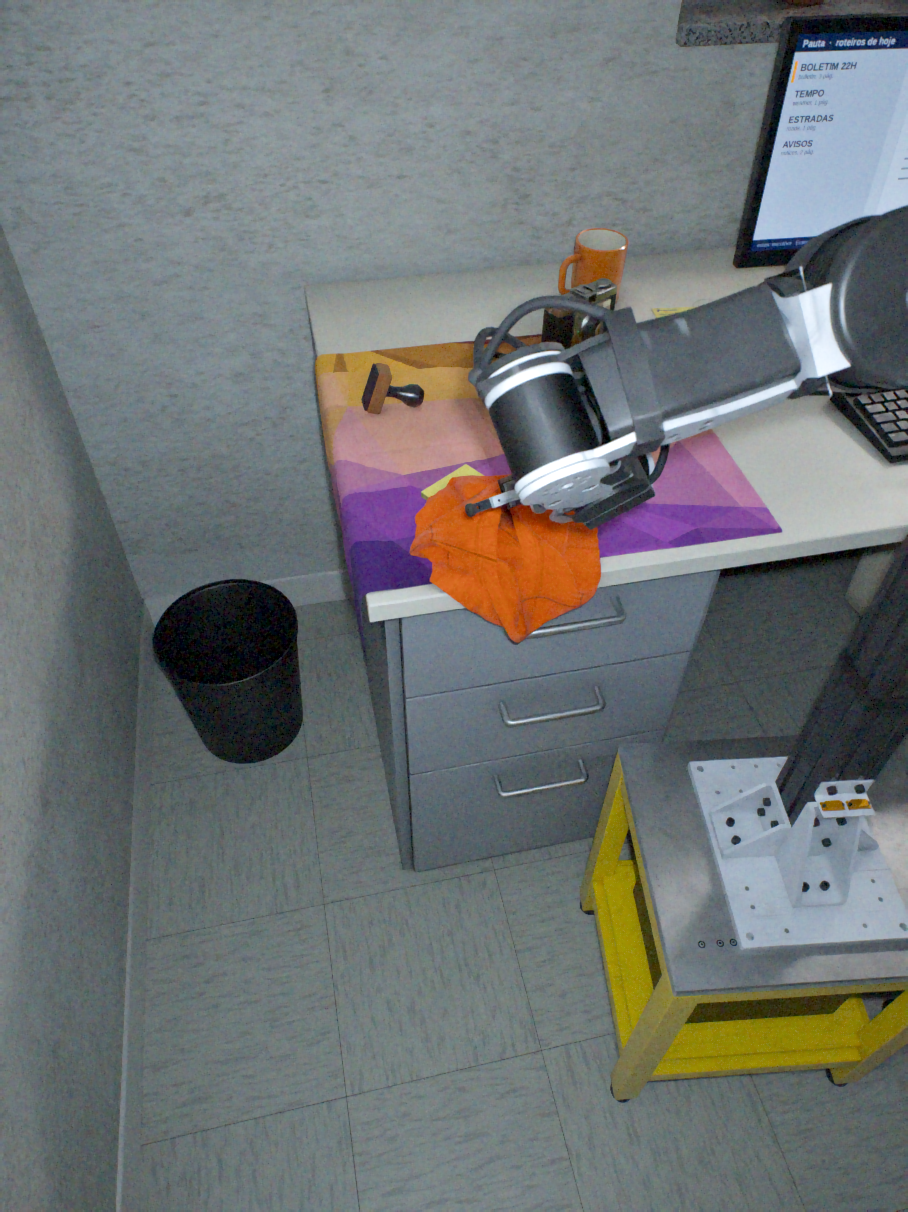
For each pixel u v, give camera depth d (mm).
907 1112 1268
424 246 1405
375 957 1411
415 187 1334
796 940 954
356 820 1579
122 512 1657
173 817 1578
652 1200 1190
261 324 1442
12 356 1205
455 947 1424
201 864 1516
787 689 1797
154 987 1374
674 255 1475
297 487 1703
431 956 1413
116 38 1116
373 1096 1273
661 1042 1057
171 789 1617
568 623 992
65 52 1115
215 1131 1240
